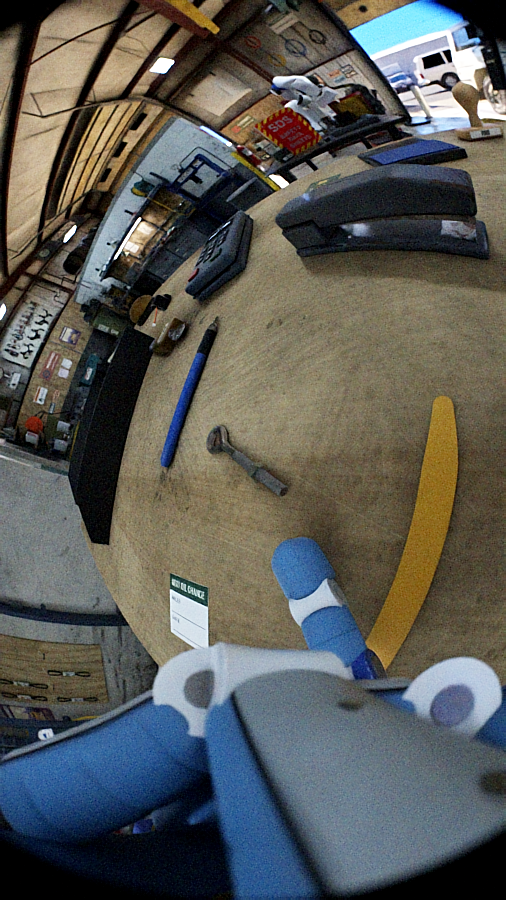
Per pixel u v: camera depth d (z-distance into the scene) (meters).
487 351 0.059
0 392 3.786
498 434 0.053
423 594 0.056
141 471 0.256
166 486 0.205
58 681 0.805
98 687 1.052
